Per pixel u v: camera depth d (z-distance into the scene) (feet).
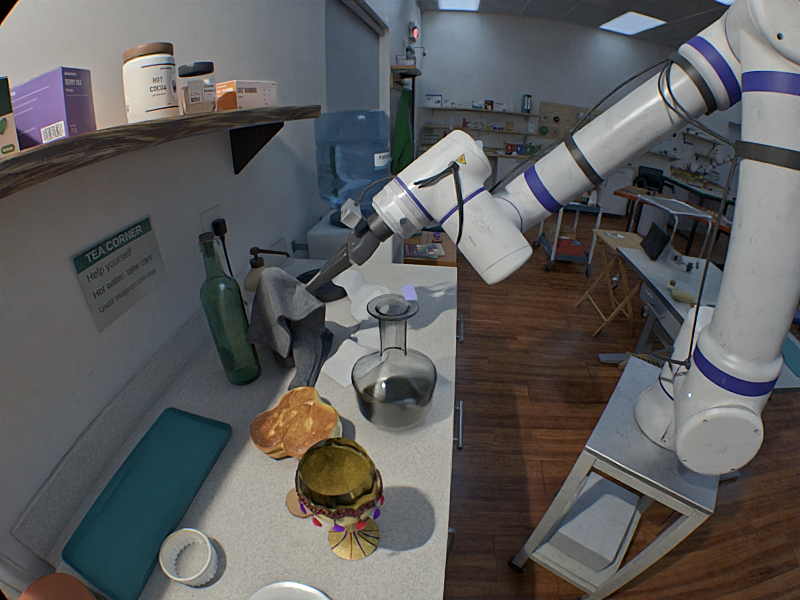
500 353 7.176
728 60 1.013
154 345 1.980
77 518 1.147
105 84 1.252
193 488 1.414
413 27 10.724
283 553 1.254
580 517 3.080
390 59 8.442
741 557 2.876
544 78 15.006
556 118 15.775
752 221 1.038
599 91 14.813
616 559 2.858
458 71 15.463
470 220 1.775
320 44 3.958
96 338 1.495
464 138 1.727
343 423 1.925
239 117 1.734
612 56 13.696
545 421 5.573
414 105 14.425
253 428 1.701
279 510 1.435
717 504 3.722
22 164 0.588
